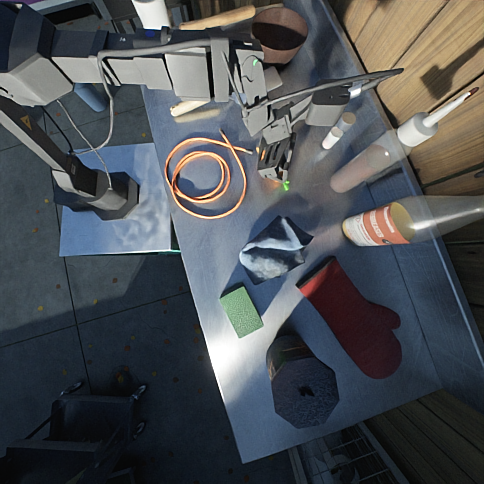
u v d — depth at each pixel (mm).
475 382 241
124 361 1128
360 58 289
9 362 1119
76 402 983
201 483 1041
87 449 728
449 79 195
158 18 302
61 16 1475
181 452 1063
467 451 298
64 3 1300
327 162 346
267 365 272
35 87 125
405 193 270
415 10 203
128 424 968
